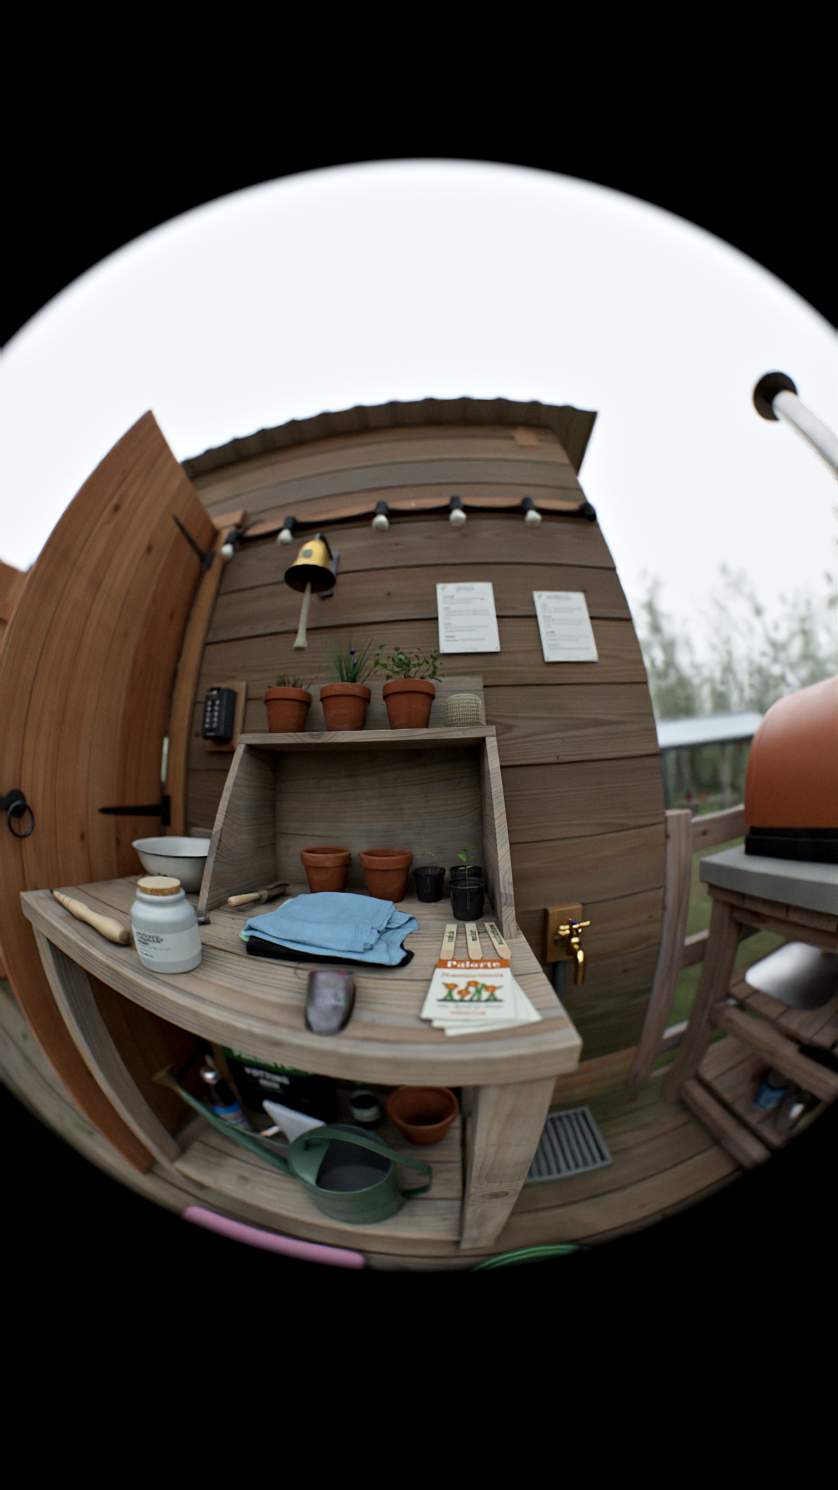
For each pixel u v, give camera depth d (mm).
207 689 752
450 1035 180
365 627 840
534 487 941
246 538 937
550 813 704
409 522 923
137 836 598
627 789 703
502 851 439
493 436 1026
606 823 687
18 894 202
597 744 730
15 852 226
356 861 643
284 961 293
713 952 463
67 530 322
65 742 398
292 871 643
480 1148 120
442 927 422
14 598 653
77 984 193
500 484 950
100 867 445
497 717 762
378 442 1051
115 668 554
